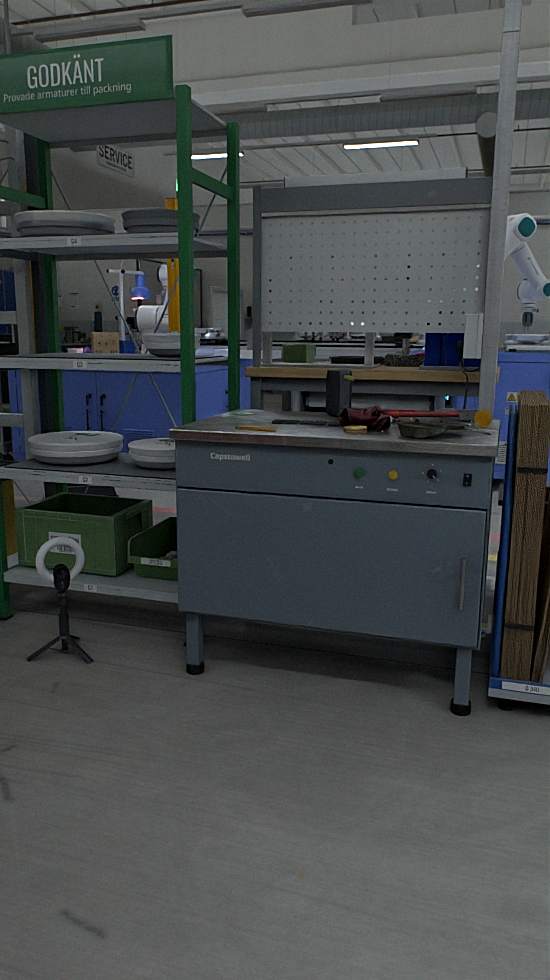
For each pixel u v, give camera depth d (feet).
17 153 8.976
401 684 7.352
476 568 6.380
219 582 7.152
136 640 8.344
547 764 6.015
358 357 9.724
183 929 4.345
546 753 6.171
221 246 8.407
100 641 8.312
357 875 4.782
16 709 6.826
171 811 5.403
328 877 4.763
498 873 4.808
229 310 8.706
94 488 15.240
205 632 8.575
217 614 7.229
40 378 9.651
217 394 17.244
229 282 8.638
